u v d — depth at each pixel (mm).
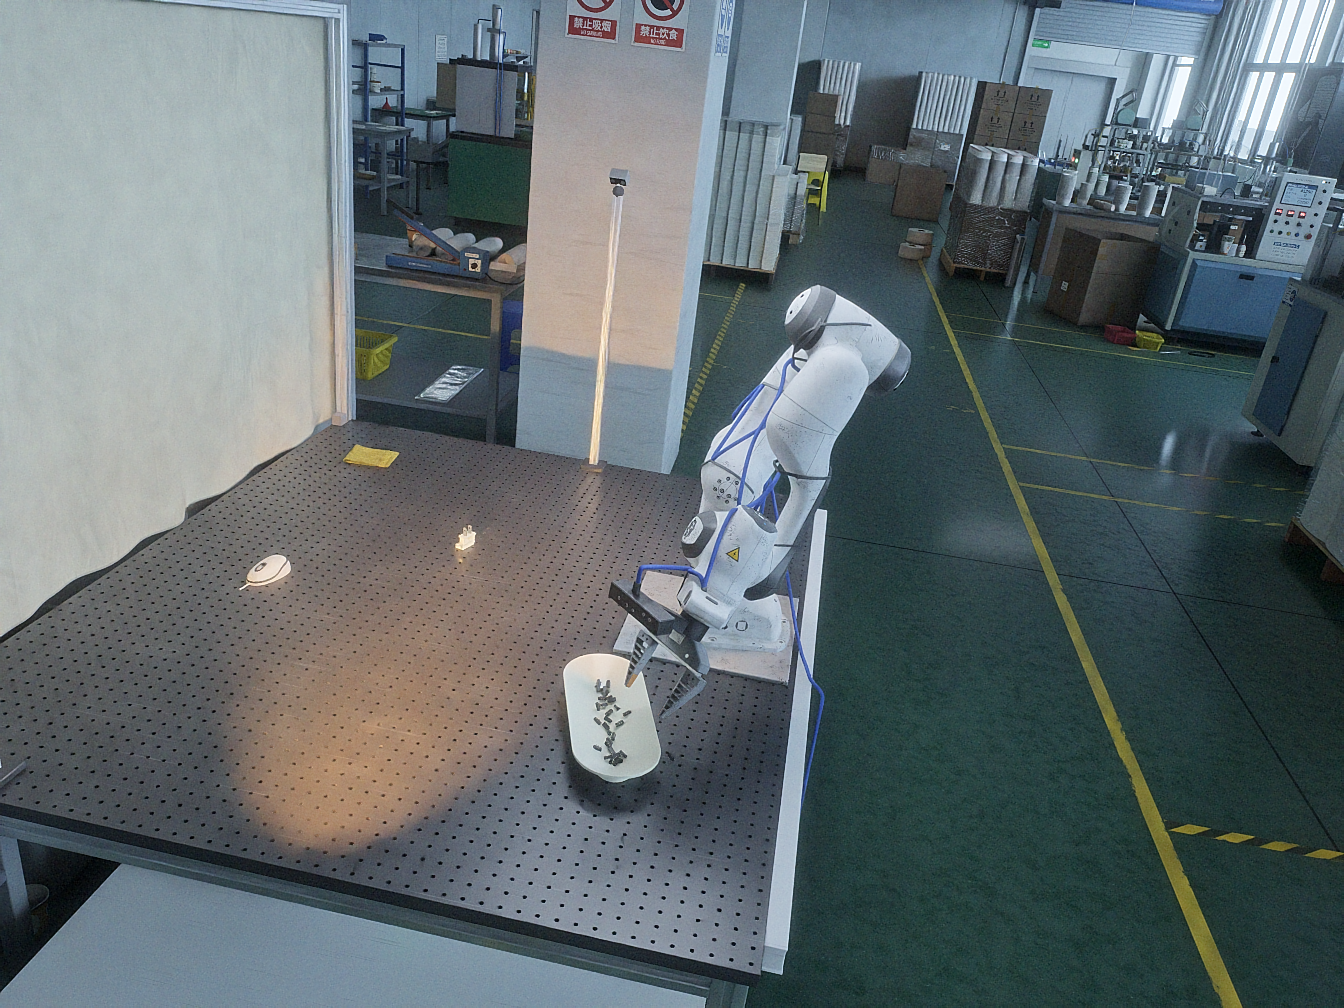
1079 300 9043
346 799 1467
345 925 1979
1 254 1599
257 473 2426
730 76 19576
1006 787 2985
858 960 2345
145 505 2063
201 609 1870
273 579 1985
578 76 3880
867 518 4654
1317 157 13694
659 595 2093
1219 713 3486
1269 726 3447
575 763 1596
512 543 2248
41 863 2176
